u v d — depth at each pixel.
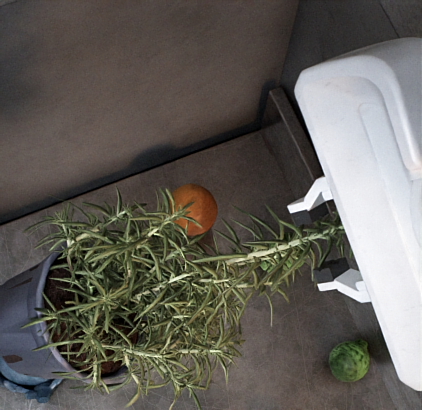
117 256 0.597
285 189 1.154
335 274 0.500
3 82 0.857
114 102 0.986
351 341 1.074
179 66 0.969
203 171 1.154
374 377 1.098
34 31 0.800
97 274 0.637
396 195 0.427
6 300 0.693
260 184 1.154
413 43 0.404
